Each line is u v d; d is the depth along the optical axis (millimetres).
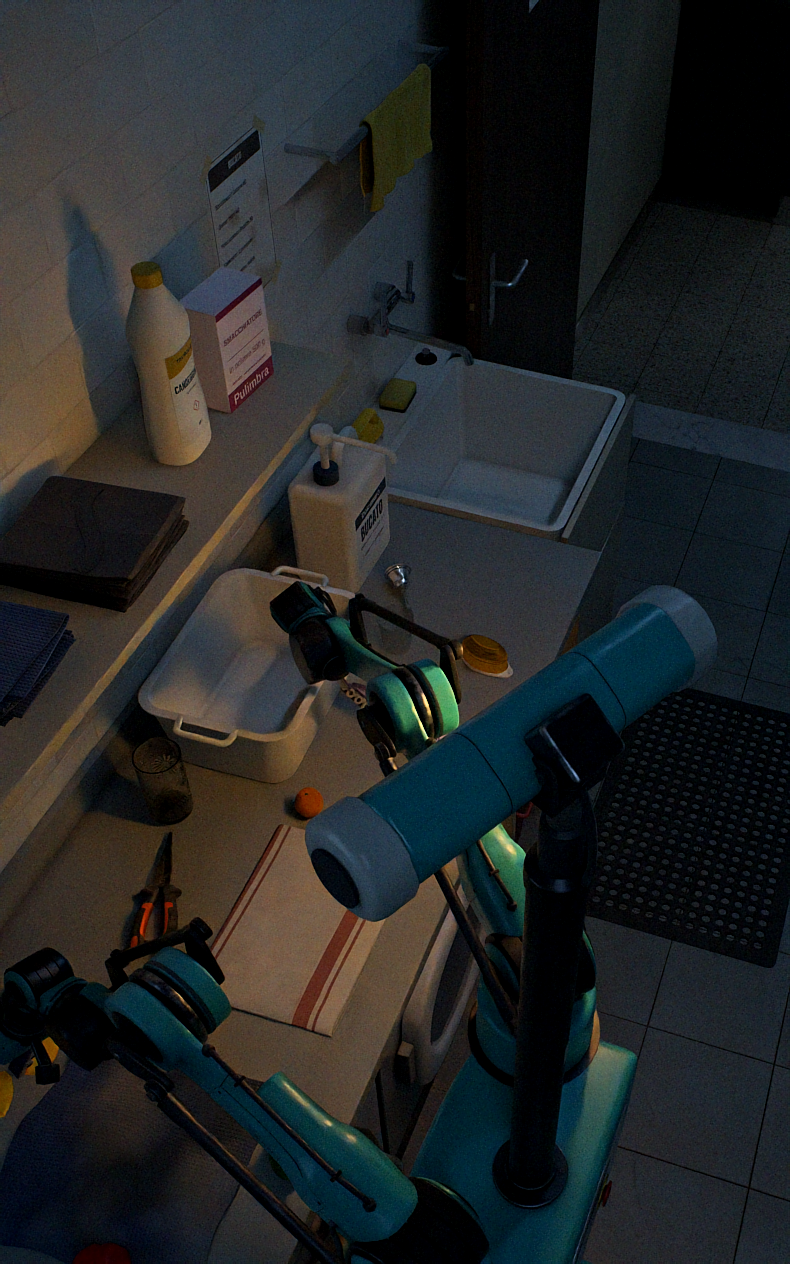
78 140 1666
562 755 866
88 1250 1570
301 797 2092
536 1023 1158
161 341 1697
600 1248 2547
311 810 2092
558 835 952
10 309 1622
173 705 2166
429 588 2524
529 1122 1319
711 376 4730
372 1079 1832
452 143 3013
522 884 1460
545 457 3205
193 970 1246
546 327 3919
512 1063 1530
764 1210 2618
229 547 2414
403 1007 1908
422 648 2409
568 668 925
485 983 1477
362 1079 1812
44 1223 1648
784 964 3020
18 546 1637
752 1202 2628
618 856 3199
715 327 4968
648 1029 2884
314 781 2176
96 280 1784
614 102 4467
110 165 1747
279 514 2550
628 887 3146
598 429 3104
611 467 2956
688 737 3496
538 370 3941
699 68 5279
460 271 3130
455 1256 1216
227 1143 1733
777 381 4734
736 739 3490
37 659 1515
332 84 2330
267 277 2277
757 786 3381
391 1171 1240
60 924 1957
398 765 2210
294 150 2208
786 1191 2647
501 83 2803
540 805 913
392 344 2973
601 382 4662
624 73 4499
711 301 5101
